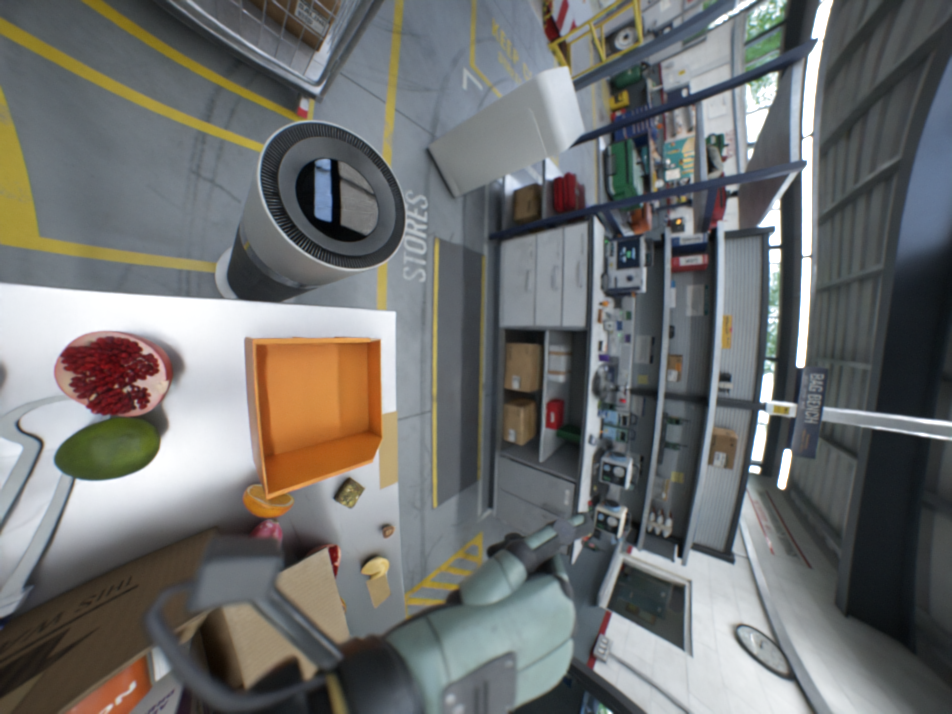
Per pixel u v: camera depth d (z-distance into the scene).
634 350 2.104
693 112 4.565
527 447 2.323
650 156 4.781
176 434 0.292
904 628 1.805
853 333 2.583
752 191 1.589
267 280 0.557
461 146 1.473
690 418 1.841
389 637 0.102
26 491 0.213
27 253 0.569
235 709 0.066
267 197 0.307
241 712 0.066
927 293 1.682
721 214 1.822
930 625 1.806
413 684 0.086
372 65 1.265
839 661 1.680
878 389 1.798
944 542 1.729
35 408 0.212
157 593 0.224
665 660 1.677
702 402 1.694
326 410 0.449
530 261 1.951
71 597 0.225
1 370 0.202
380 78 1.311
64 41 0.603
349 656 0.087
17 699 0.173
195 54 0.755
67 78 0.602
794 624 1.866
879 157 2.362
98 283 0.647
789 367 4.030
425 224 1.653
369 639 0.100
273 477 0.321
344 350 0.470
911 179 1.689
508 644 0.105
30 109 0.572
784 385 4.057
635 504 2.098
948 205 1.641
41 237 0.579
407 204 1.535
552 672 0.111
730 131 4.321
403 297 1.562
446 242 1.798
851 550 1.900
